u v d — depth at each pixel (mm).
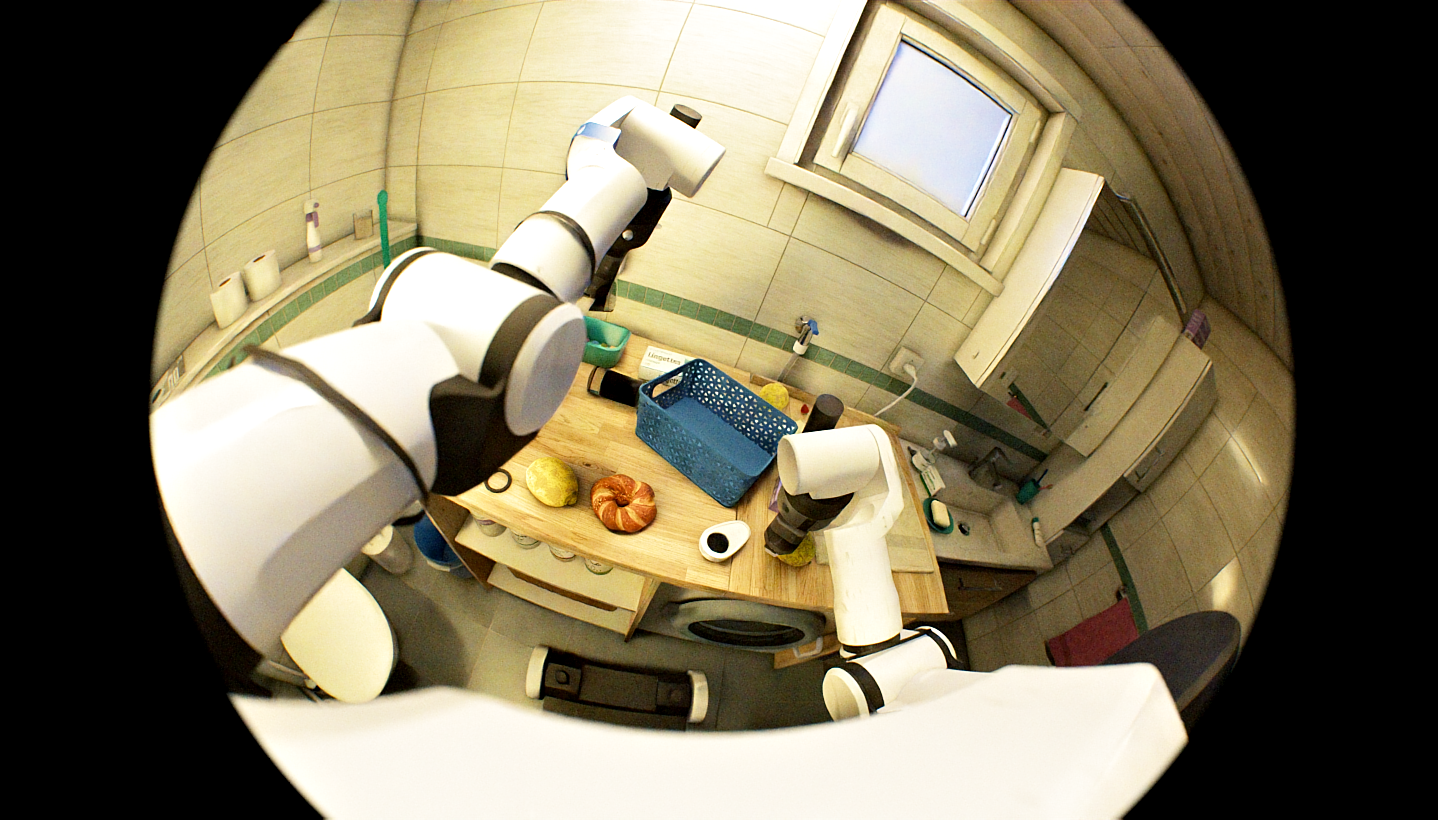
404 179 624
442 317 127
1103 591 716
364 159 472
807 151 647
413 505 1079
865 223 684
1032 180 509
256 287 233
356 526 70
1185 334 423
